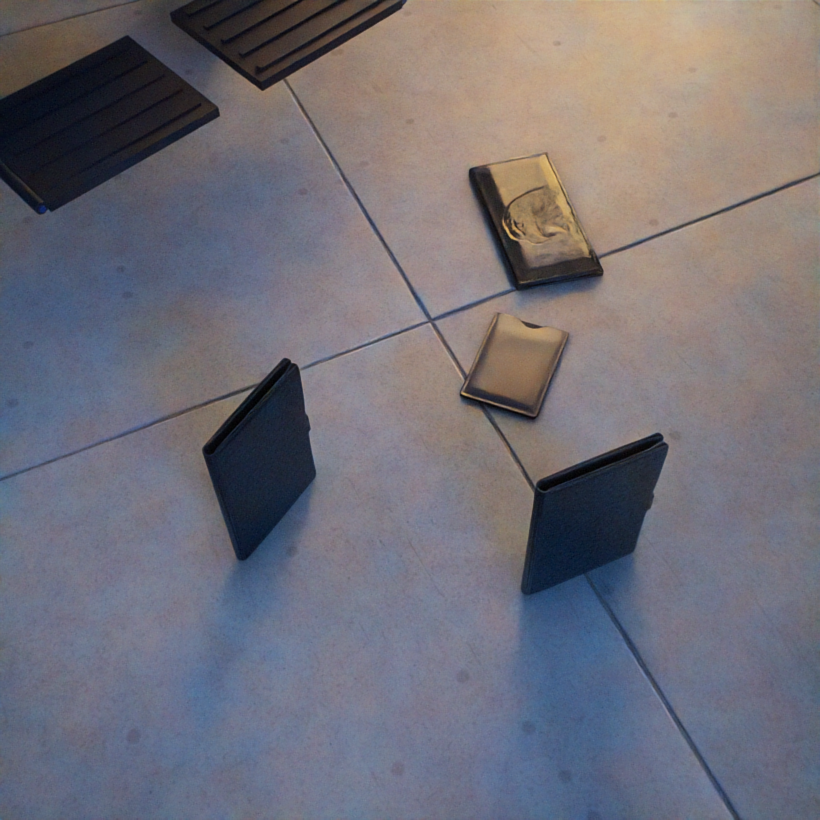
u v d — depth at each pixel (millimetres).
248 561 838
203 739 758
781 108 1134
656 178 1079
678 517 851
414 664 785
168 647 799
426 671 782
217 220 1062
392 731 757
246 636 802
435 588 820
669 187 1071
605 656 785
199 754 752
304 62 1004
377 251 1032
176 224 1060
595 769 739
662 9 1241
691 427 902
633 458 705
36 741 761
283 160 1111
